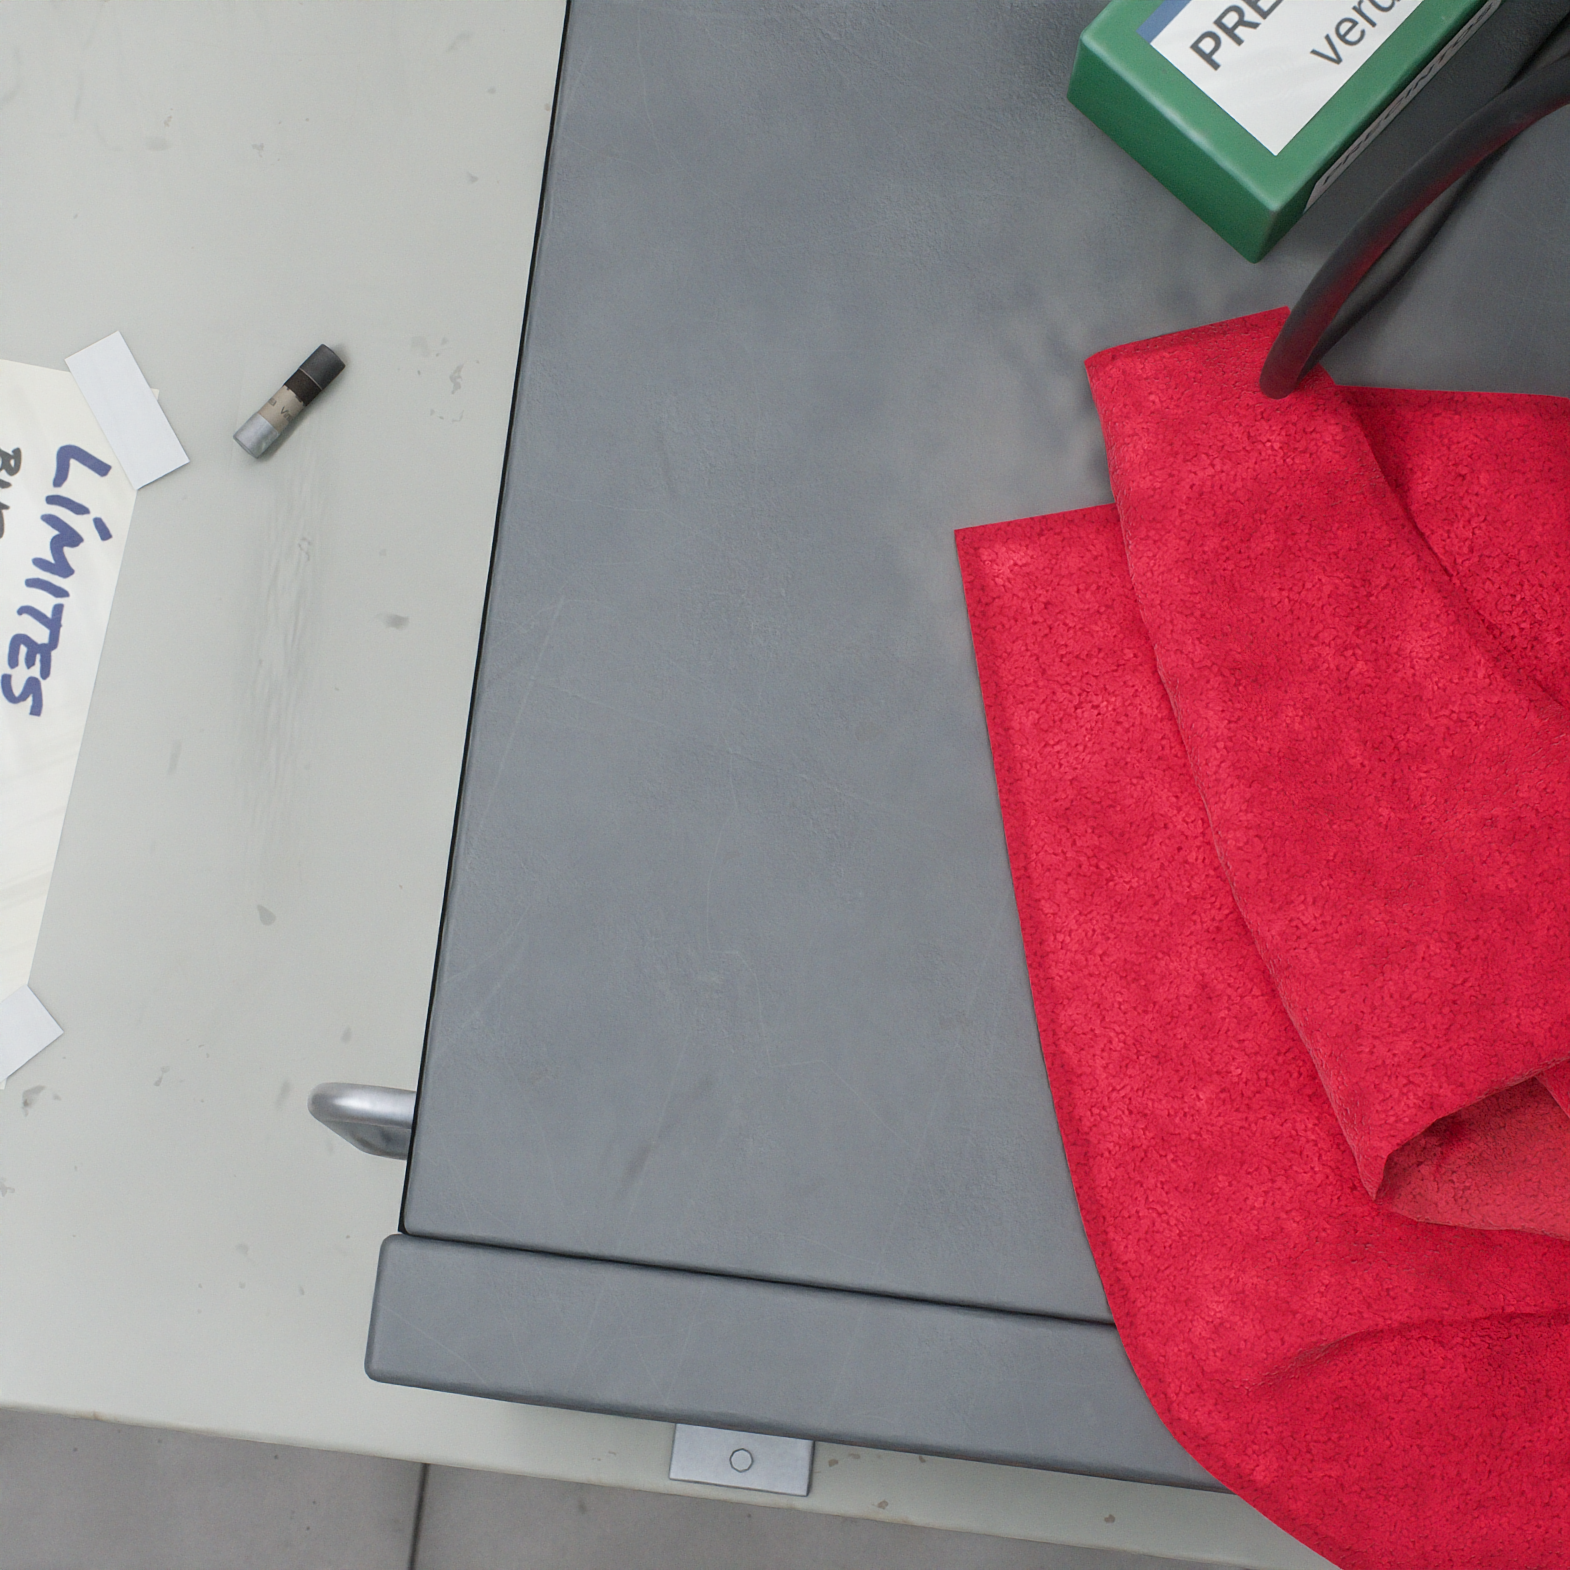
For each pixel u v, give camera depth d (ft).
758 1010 2.821
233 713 4.343
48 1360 4.257
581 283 2.886
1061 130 2.899
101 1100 4.291
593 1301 2.796
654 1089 2.814
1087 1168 2.798
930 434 2.872
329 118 4.425
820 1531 6.825
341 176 4.417
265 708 4.343
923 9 2.911
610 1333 2.793
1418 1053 2.725
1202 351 2.853
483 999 2.822
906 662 2.851
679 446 2.871
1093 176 2.895
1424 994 2.736
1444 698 2.826
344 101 4.427
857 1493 4.239
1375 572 2.837
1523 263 2.887
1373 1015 2.740
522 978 2.824
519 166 4.418
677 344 2.880
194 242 4.408
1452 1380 2.779
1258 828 2.790
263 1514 6.830
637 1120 2.811
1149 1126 2.802
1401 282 2.885
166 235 4.409
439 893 4.318
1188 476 2.806
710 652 2.852
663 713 2.847
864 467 2.869
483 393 4.386
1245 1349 2.755
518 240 4.407
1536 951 2.738
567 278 2.886
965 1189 2.805
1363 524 2.834
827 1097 2.813
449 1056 2.817
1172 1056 2.808
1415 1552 2.779
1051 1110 2.812
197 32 4.437
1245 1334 2.756
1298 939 2.770
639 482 2.868
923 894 2.831
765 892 2.831
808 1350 2.791
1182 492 2.806
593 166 2.897
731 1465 4.229
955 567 2.860
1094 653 2.843
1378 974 2.748
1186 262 2.887
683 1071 2.816
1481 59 2.906
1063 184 2.894
